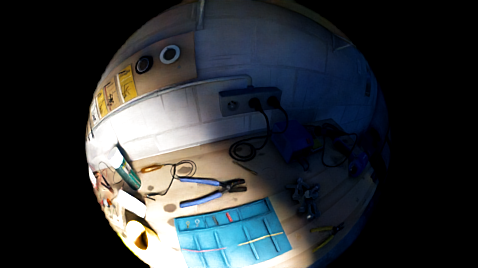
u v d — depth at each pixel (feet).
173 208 1.132
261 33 1.032
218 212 1.119
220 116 1.641
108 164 1.372
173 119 1.444
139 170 1.443
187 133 1.646
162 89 1.156
